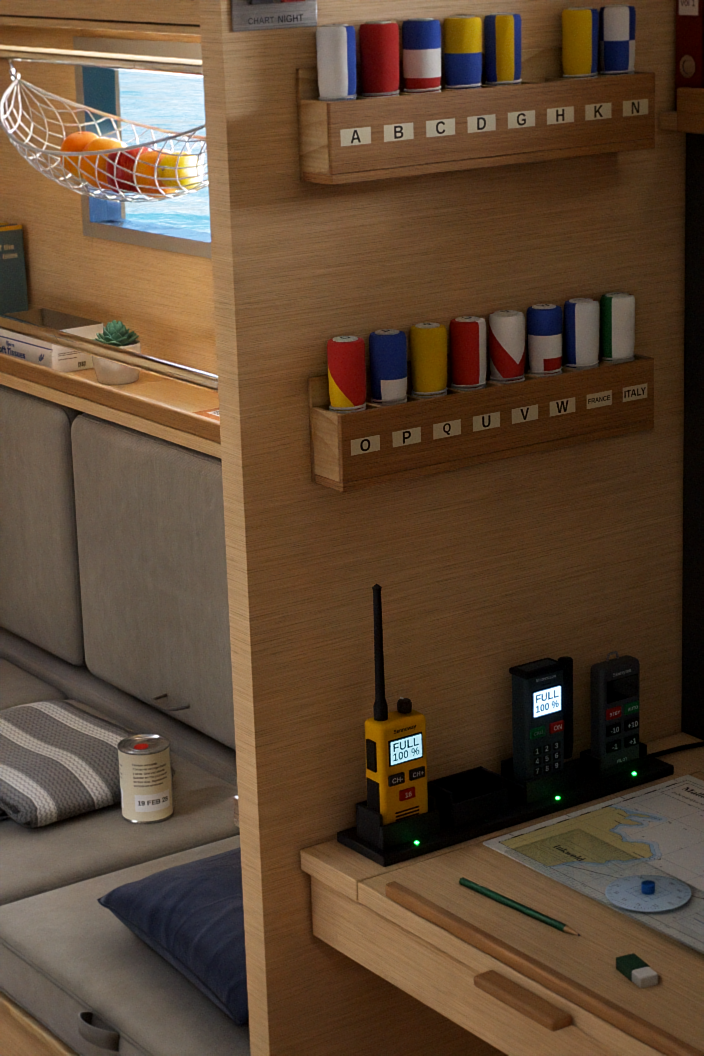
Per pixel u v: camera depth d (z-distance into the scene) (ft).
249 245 7.354
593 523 8.478
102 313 13.183
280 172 7.365
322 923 8.014
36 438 12.533
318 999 8.178
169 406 11.433
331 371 7.520
